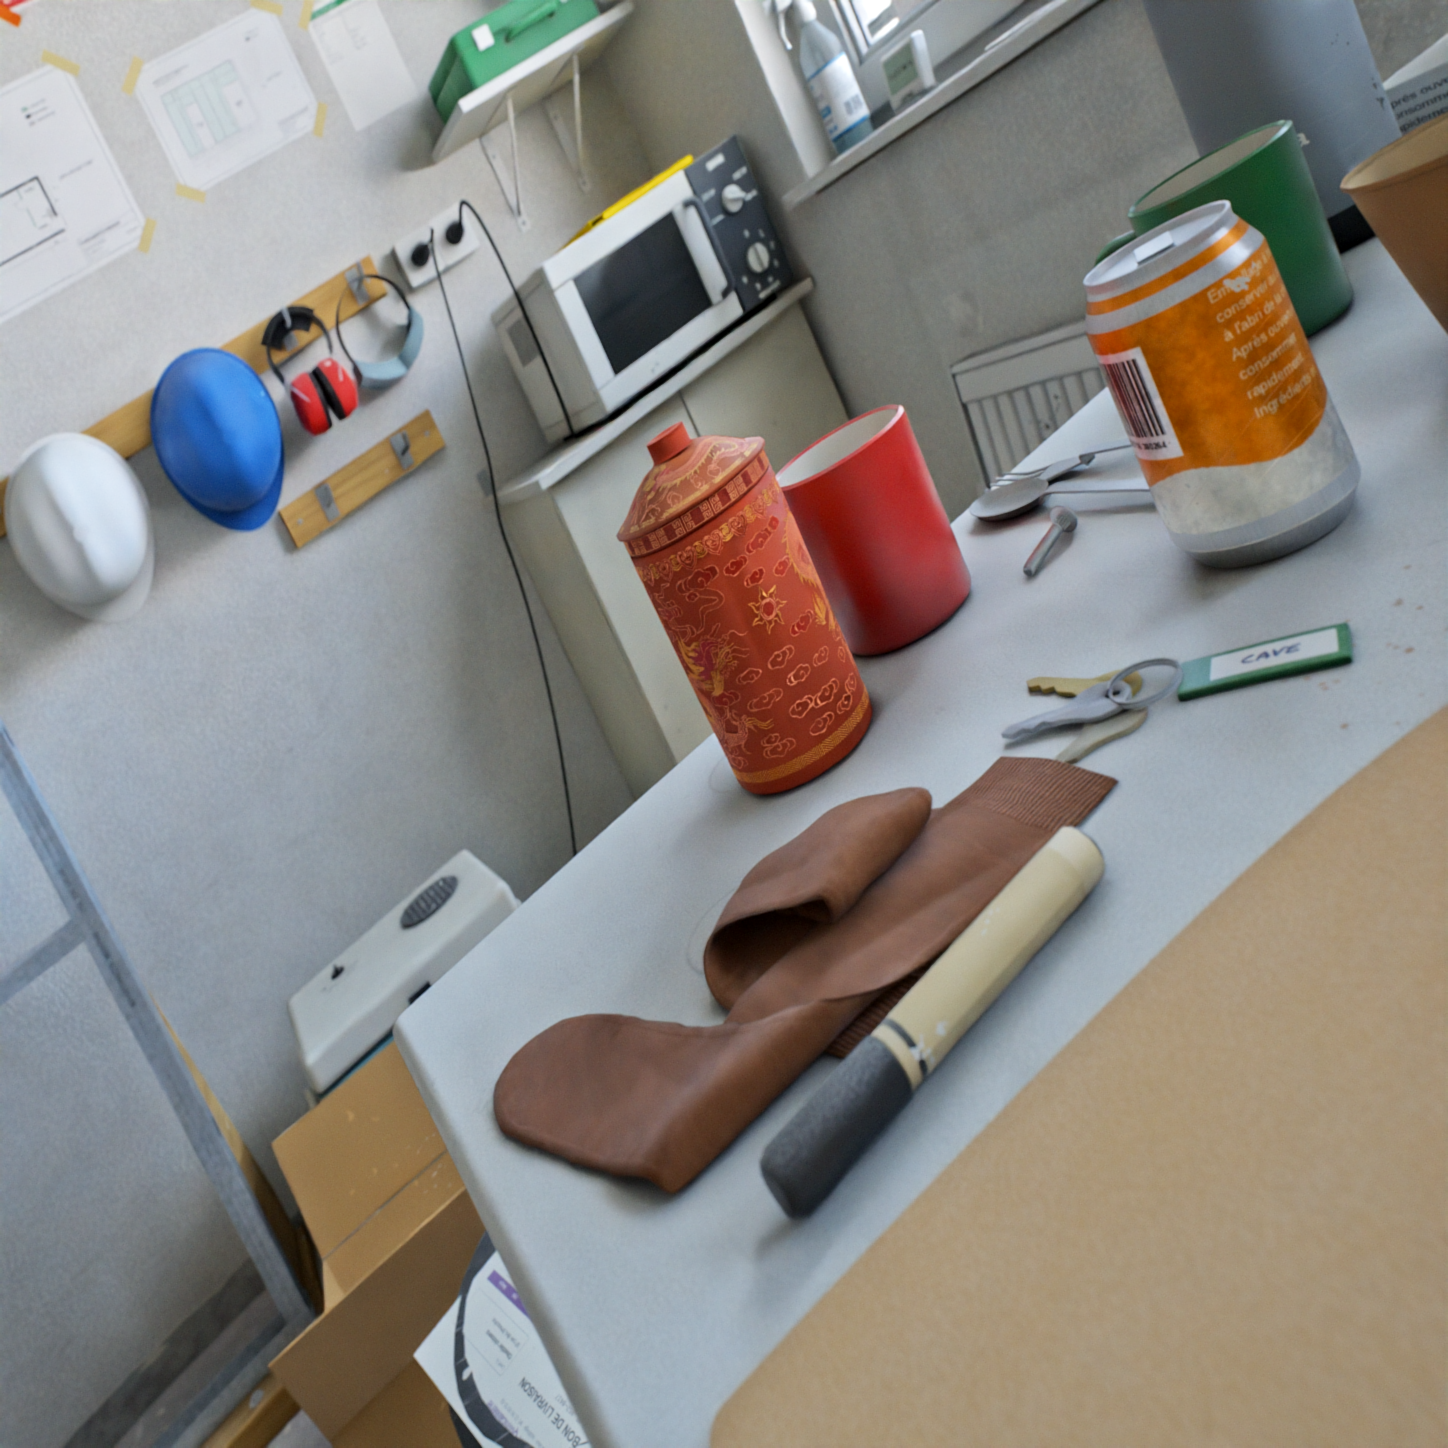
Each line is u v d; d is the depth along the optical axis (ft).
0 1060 6.053
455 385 7.068
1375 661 1.195
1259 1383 0.716
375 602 6.833
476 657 7.033
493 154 7.204
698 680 1.723
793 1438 0.826
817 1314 0.894
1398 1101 0.808
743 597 1.635
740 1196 1.062
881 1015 1.144
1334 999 0.882
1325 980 0.898
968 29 5.237
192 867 6.414
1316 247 1.999
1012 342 5.396
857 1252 0.933
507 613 7.116
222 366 6.128
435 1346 2.729
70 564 5.769
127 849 6.303
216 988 6.429
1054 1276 0.813
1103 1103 0.905
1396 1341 0.712
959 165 5.283
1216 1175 0.814
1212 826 1.111
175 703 6.421
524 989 1.673
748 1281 0.974
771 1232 1.004
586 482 6.163
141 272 6.467
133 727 6.341
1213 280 1.383
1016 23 5.085
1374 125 2.261
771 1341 0.912
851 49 5.932
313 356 6.774
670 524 1.633
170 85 6.568
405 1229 5.109
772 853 1.504
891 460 1.843
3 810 6.106
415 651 6.903
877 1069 1.012
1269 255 1.412
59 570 5.768
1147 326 1.422
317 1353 3.894
